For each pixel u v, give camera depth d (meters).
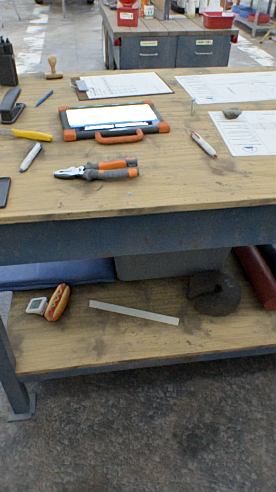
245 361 1.447
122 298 1.346
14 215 0.718
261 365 1.435
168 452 1.197
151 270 1.379
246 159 0.893
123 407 1.307
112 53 3.447
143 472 1.153
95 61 4.549
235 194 0.778
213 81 1.328
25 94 1.218
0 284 1.328
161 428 1.254
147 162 0.881
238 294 1.306
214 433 1.242
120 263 1.329
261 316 1.290
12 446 1.208
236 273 1.448
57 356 1.166
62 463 1.171
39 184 0.803
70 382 1.377
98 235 0.814
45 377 1.161
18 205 0.743
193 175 0.836
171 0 3.999
